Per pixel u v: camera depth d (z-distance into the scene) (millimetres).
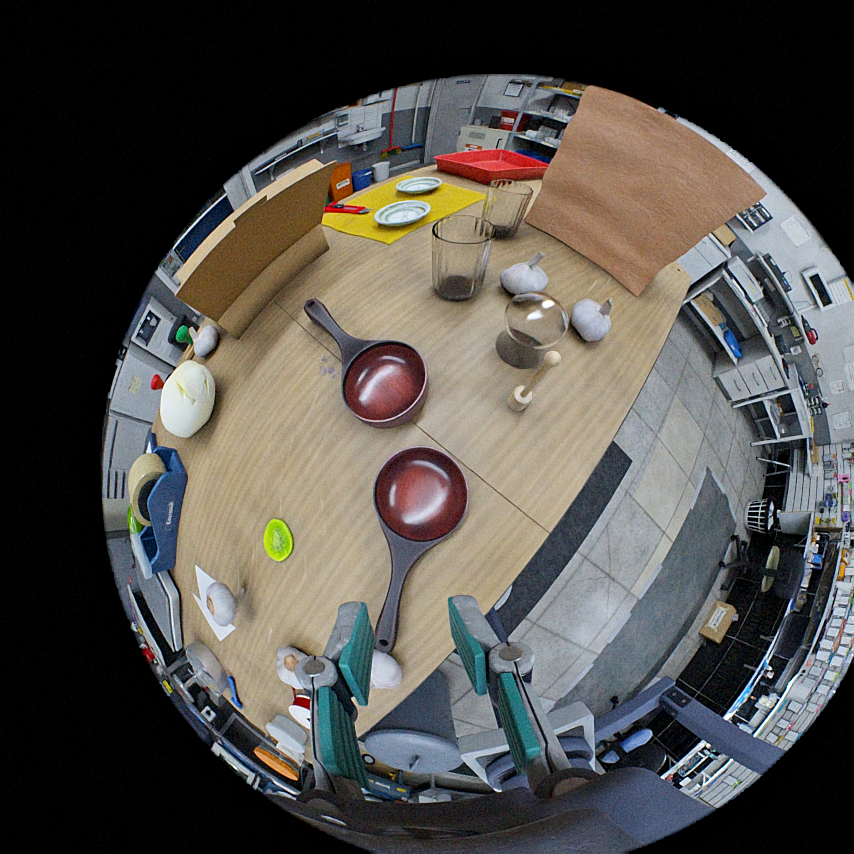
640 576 1331
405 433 245
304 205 93
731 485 1610
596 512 1273
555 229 286
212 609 111
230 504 188
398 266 248
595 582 1261
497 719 317
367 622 88
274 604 195
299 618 203
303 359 220
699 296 1176
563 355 287
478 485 257
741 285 858
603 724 207
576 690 1212
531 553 265
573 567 1236
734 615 1345
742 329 1248
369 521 232
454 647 241
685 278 391
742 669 897
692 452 1482
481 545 255
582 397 288
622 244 251
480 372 264
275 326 208
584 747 145
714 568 1523
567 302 295
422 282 254
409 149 850
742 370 1286
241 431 197
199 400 134
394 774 835
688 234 157
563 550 1225
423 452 230
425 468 240
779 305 720
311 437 222
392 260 246
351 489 230
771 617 971
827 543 679
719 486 1555
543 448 274
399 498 233
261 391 205
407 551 210
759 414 1721
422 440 248
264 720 136
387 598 200
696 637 1481
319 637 206
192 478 165
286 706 167
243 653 163
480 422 261
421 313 253
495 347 269
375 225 239
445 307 259
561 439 279
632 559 1320
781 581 871
